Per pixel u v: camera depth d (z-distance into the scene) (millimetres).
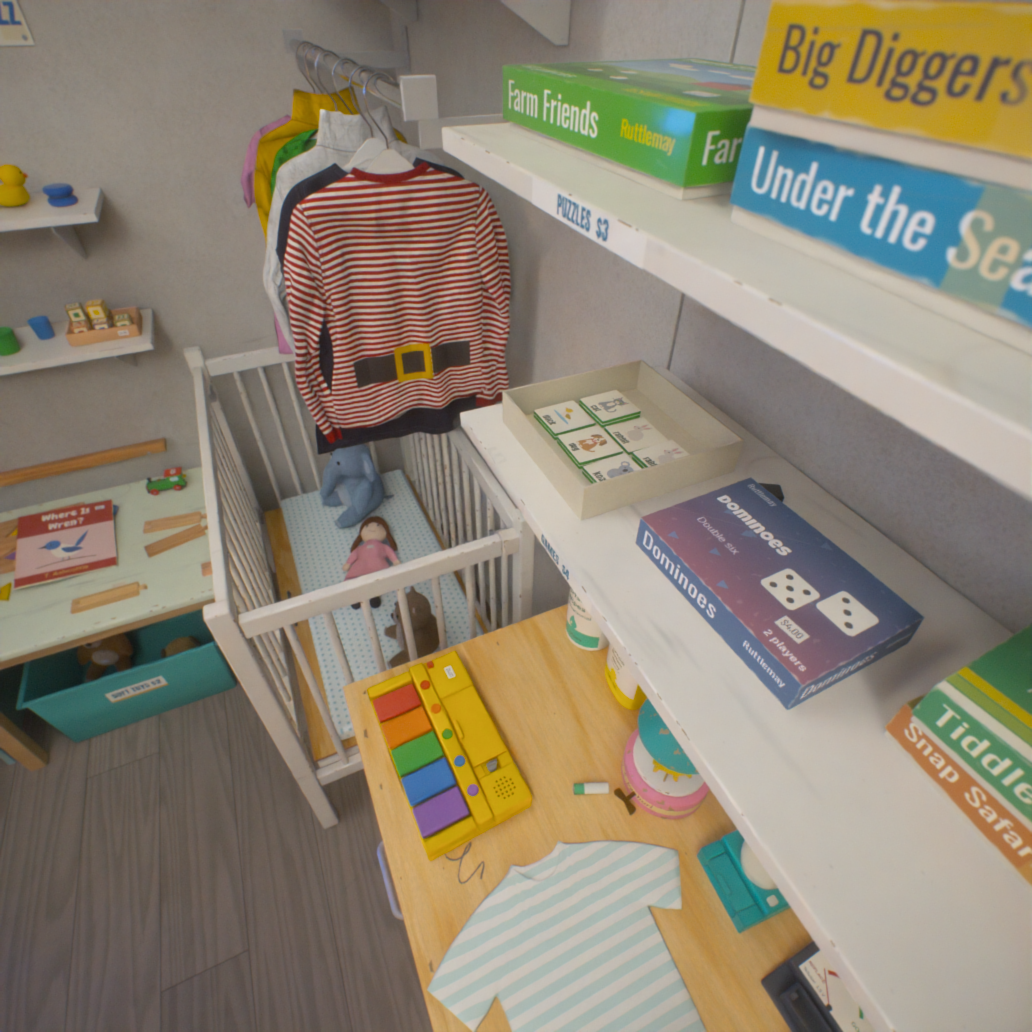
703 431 636
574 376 678
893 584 499
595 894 724
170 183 1398
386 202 859
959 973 302
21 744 1540
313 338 936
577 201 338
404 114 657
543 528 546
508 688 939
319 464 2051
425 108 661
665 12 616
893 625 419
